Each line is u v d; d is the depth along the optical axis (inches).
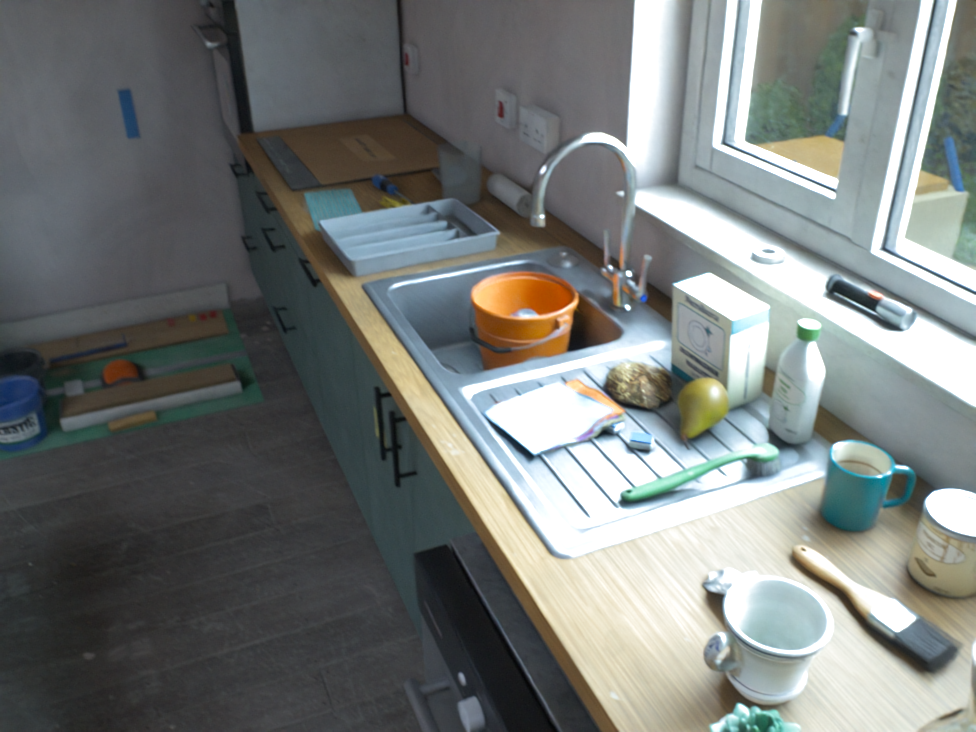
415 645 84.41
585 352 61.43
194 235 142.55
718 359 53.84
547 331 66.05
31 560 95.55
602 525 45.37
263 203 103.36
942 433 46.48
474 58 96.26
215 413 121.20
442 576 47.62
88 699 78.94
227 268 147.43
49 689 79.90
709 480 48.89
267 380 128.78
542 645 43.05
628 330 64.21
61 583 92.21
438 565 48.38
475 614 45.14
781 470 49.14
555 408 55.02
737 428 53.19
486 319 66.57
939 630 37.77
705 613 39.99
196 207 140.55
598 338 68.05
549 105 81.79
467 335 76.65
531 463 50.59
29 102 123.72
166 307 145.65
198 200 140.15
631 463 50.42
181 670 81.92
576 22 73.74
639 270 72.92
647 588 41.48
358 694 79.38
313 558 95.34
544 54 80.49
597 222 77.97
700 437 52.56
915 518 45.42
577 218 81.43
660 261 69.57
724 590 40.13
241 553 96.14
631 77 67.74
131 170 133.85
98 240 136.76
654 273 70.81
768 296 57.93
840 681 36.39
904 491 44.56
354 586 91.51
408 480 68.03
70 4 120.02
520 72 86.10
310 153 104.73
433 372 59.34
